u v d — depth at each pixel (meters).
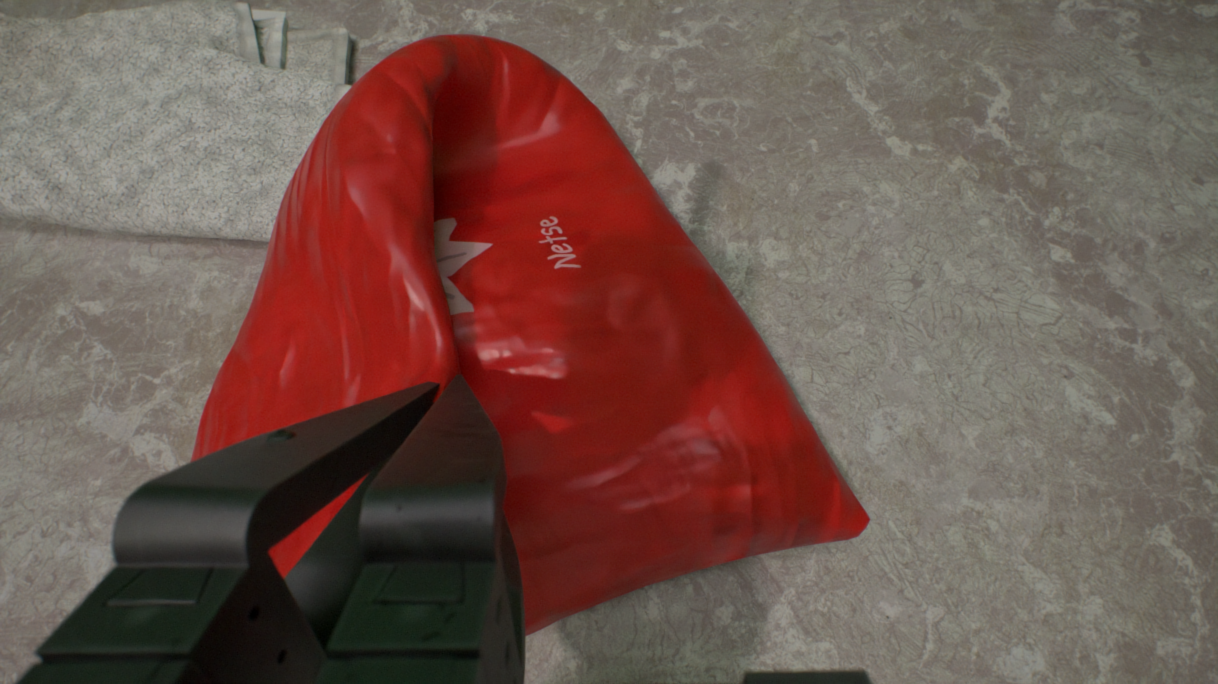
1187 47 0.282
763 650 0.194
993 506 0.209
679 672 0.193
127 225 0.245
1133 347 0.229
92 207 0.240
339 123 0.159
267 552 0.074
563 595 0.169
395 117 0.158
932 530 0.207
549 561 0.166
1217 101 0.270
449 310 0.150
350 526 0.109
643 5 0.300
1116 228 0.248
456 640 0.061
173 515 0.070
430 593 0.066
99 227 0.247
